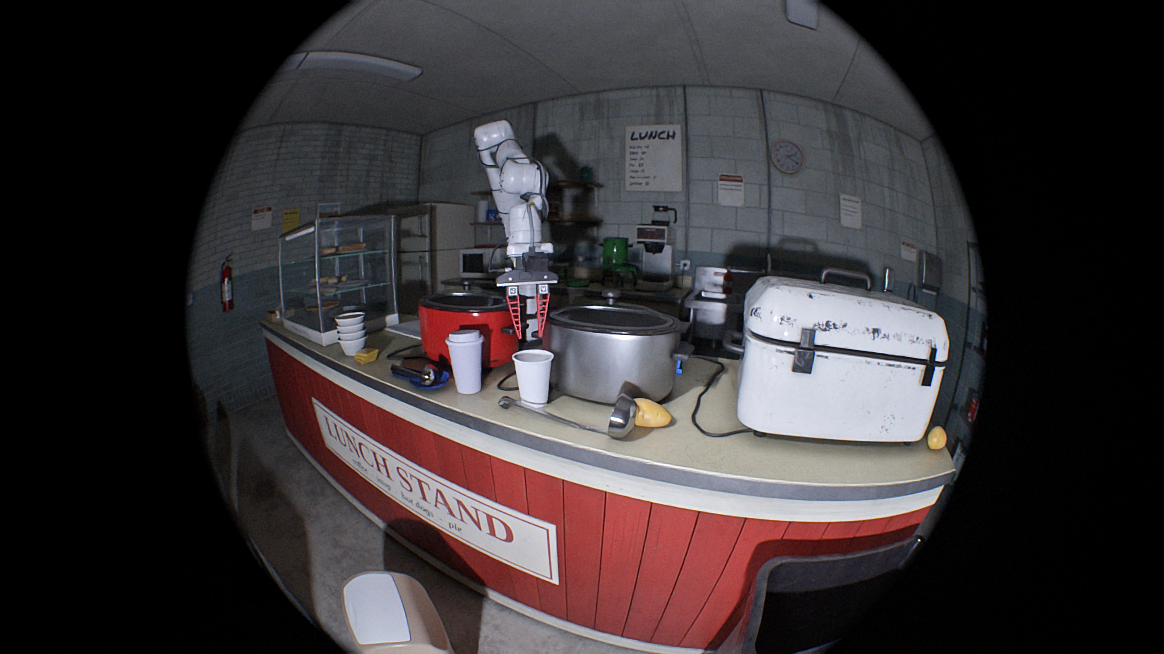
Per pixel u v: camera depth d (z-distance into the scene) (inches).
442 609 36.04
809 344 20.27
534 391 29.72
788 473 19.75
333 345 44.68
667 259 105.00
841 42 35.18
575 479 26.58
